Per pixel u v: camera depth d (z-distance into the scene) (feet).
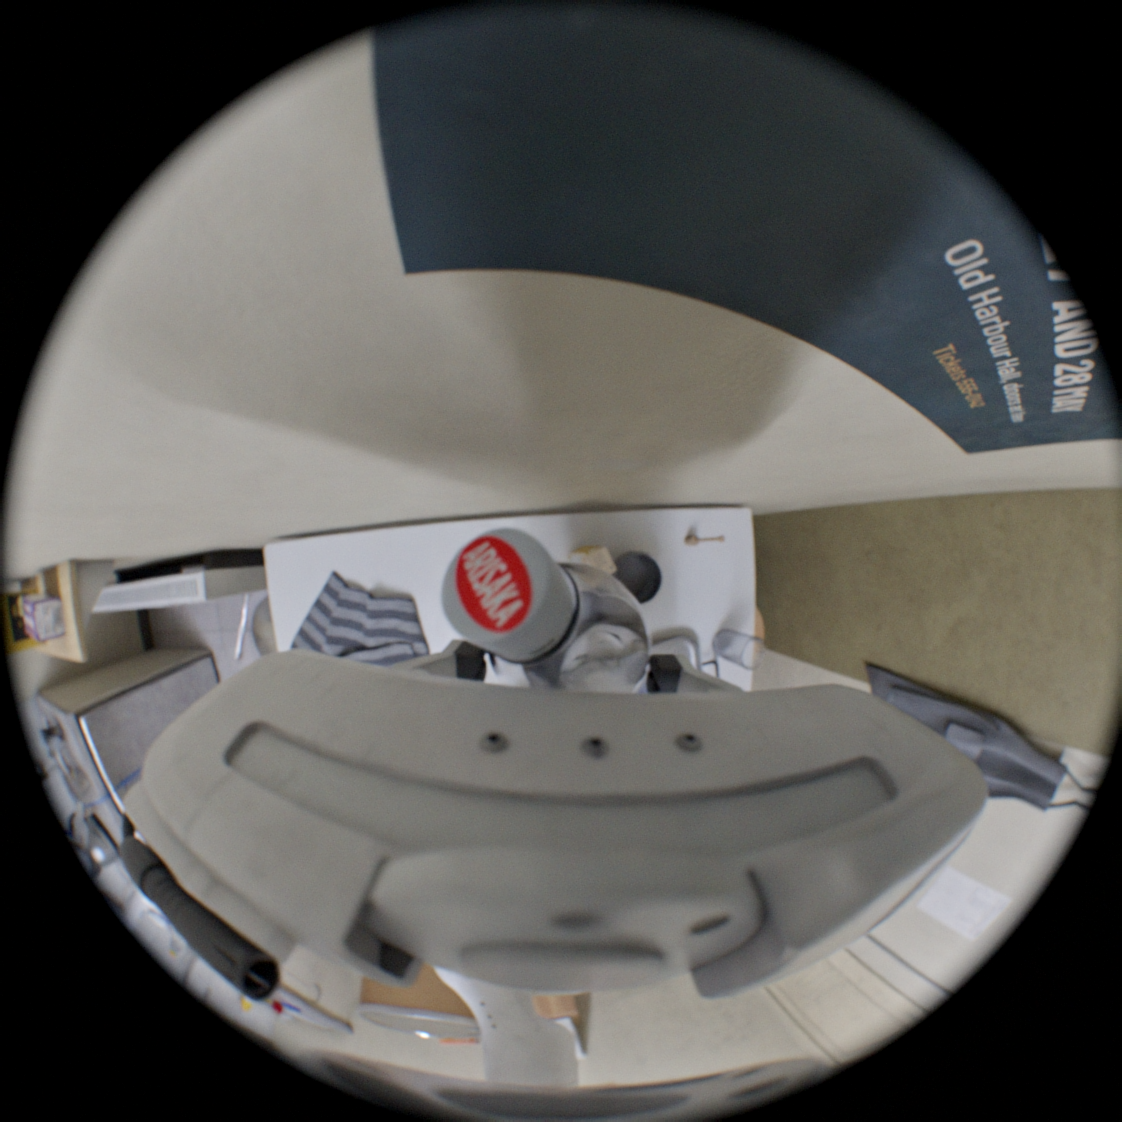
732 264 0.165
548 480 1.036
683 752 0.197
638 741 0.210
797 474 1.056
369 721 0.194
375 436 0.466
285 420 0.321
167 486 0.334
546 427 0.551
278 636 1.428
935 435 0.433
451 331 0.248
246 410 0.257
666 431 0.605
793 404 0.434
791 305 0.199
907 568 1.840
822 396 0.387
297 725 0.166
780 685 3.379
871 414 0.416
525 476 0.944
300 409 0.309
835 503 2.320
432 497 1.104
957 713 1.199
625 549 1.916
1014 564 0.869
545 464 0.822
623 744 0.206
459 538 1.685
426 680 0.262
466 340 0.268
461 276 0.180
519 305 0.227
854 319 0.189
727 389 0.405
